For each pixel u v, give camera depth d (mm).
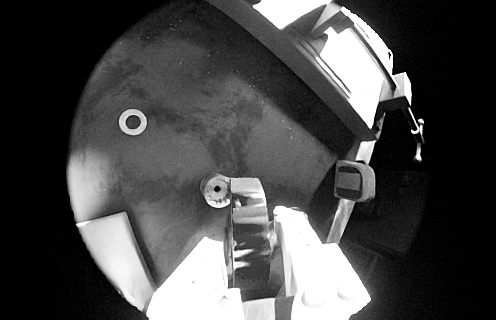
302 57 206
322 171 284
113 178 163
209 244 77
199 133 200
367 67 263
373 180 245
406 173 1253
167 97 184
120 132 165
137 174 173
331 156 292
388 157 2034
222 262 68
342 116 271
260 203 88
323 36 216
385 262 1573
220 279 65
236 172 220
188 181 196
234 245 76
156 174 181
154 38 173
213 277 56
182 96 190
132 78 167
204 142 202
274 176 244
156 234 182
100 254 144
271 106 239
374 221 1308
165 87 182
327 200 291
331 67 220
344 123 285
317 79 228
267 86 236
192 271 59
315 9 212
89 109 150
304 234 77
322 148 282
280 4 186
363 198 239
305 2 204
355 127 278
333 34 226
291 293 57
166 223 186
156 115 180
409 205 1112
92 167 154
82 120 147
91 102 150
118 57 158
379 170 1501
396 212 1183
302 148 264
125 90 165
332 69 222
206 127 203
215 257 67
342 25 198
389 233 1149
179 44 186
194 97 196
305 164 268
